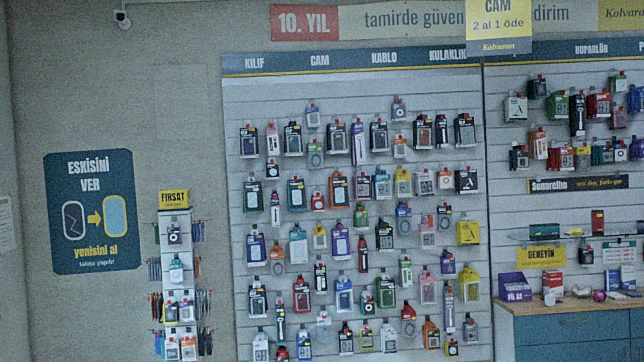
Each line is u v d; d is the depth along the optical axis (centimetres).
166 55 398.9
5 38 389.2
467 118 398.7
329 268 409.1
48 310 401.5
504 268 416.1
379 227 399.5
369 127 406.6
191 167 402.9
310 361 411.1
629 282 416.1
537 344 386.8
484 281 415.7
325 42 404.5
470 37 334.8
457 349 411.0
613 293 402.4
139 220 402.4
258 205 391.9
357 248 409.6
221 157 403.8
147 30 397.5
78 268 401.4
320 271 394.7
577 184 416.0
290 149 391.2
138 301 404.7
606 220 418.8
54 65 395.1
